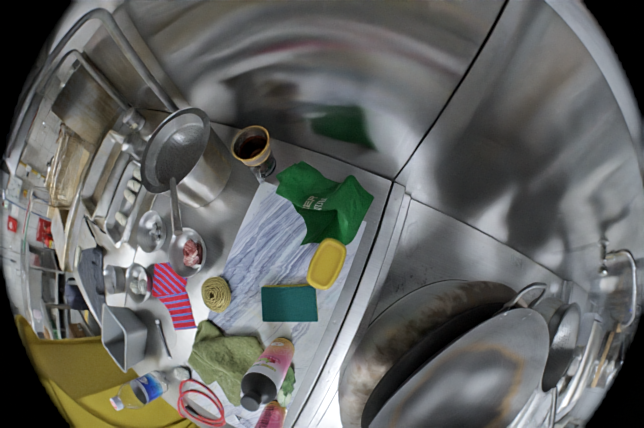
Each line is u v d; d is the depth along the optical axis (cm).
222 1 14.4
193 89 36.7
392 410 27.5
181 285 39.3
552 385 18.0
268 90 31.8
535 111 12.9
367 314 41.3
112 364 44.3
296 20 17.0
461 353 31.5
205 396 31.7
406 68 18.9
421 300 35.2
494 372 28.8
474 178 30.6
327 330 38.1
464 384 31.5
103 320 26.7
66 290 65.4
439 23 11.8
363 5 13.2
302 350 36.7
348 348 37.1
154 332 36.1
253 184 45.5
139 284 36.5
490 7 7.0
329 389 36.8
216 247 42.1
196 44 22.6
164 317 37.5
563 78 6.7
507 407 20.9
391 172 42.7
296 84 28.4
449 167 31.9
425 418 29.4
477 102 17.8
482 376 30.2
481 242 46.4
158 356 34.4
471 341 30.1
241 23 18.3
